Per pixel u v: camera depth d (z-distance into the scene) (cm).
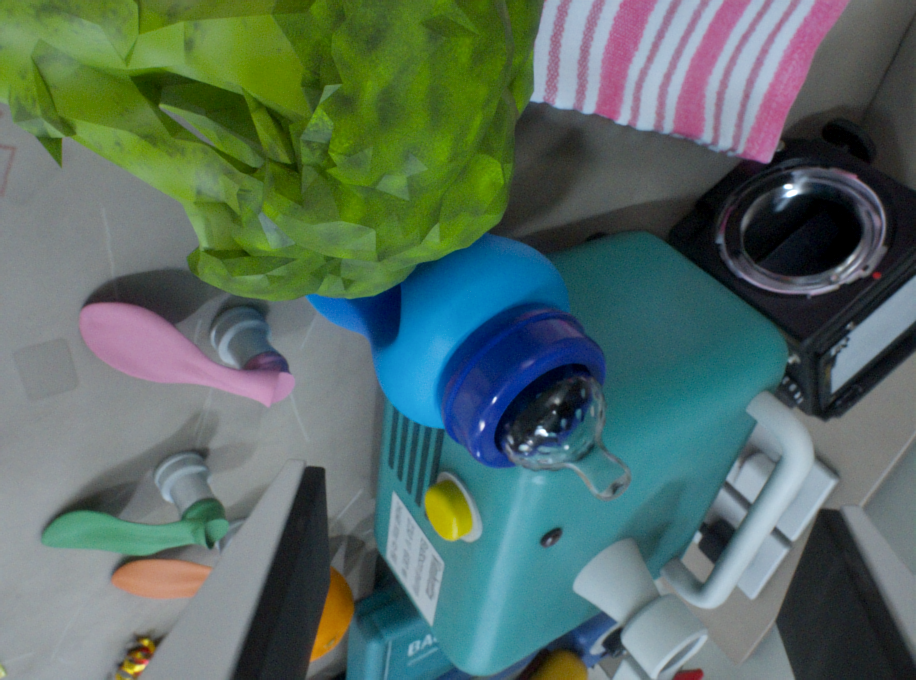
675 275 39.1
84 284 28.8
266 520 7.1
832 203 48.8
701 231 45.9
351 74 13.8
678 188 45.8
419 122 14.0
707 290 38.4
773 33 39.5
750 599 74.8
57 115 17.3
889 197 42.5
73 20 16.4
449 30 13.4
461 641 40.1
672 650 35.6
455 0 13.3
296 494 7.6
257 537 6.9
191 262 20.5
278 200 14.9
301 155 15.0
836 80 47.8
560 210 41.1
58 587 38.2
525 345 23.5
